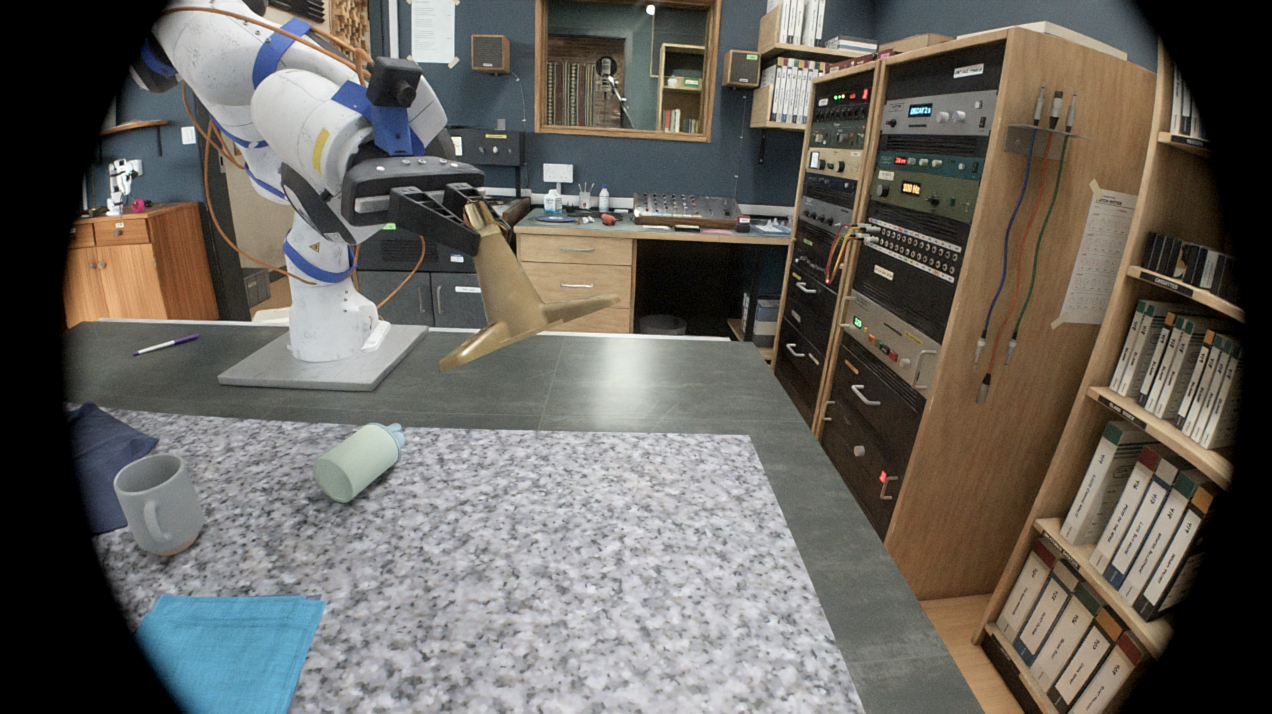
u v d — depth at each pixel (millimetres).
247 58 482
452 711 380
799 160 2704
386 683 395
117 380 823
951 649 1219
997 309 1052
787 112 2339
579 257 2182
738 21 2431
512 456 718
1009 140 919
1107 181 963
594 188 2681
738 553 570
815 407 1802
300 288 887
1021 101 895
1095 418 983
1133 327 892
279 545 522
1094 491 941
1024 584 1107
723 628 475
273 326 1124
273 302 3439
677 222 2317
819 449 784
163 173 2437
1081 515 968
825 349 1732
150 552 477
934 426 1150
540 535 578
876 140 1398
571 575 526
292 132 419
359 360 944
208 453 659
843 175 1616
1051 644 1001
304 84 427
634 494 657
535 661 430
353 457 594
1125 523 860
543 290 2223
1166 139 751
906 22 2166
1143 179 812
